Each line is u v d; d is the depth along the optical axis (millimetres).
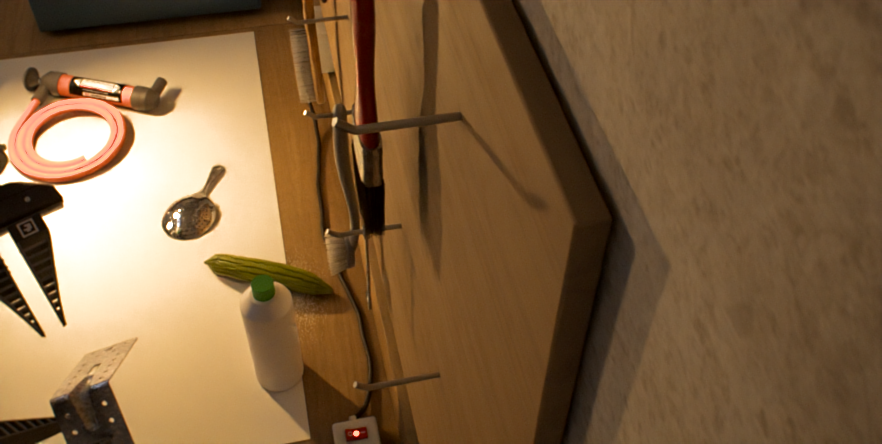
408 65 649
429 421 849
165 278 1360
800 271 215
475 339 549
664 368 308
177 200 1450
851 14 183
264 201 1471
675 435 307
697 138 258
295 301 1342
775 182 220
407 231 799
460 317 591
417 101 633
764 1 213
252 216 1448
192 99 1629
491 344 503
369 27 578
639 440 343
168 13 1755
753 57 222
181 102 1622
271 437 1193
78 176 1481
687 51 256
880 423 193
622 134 314
